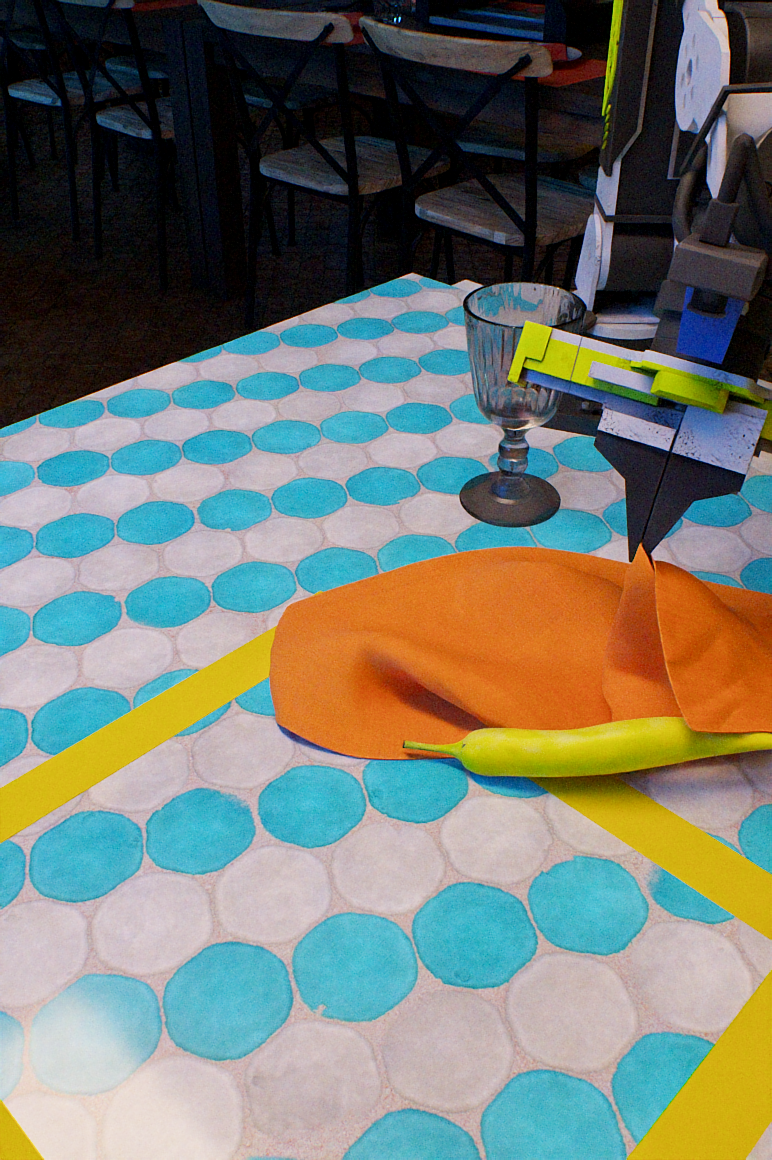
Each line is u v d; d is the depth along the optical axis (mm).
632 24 673
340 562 697
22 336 2961
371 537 721
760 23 478
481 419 859
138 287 3262
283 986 445
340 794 533
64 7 3117
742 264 417
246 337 995
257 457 810
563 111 2079
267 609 656
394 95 2285
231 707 585
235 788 536
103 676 606
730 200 422
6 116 3637
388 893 484
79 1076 412
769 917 471
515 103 2153
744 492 767
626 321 809
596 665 602
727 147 465
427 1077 412
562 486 774
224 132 2895
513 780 540
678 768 546
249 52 2662
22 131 4308
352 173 2510
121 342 2922
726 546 711
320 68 2507
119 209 3919
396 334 999
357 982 447
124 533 726
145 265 3420
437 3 2606
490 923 470
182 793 533
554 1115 399
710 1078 410
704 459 511
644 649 558
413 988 444
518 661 605
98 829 514
